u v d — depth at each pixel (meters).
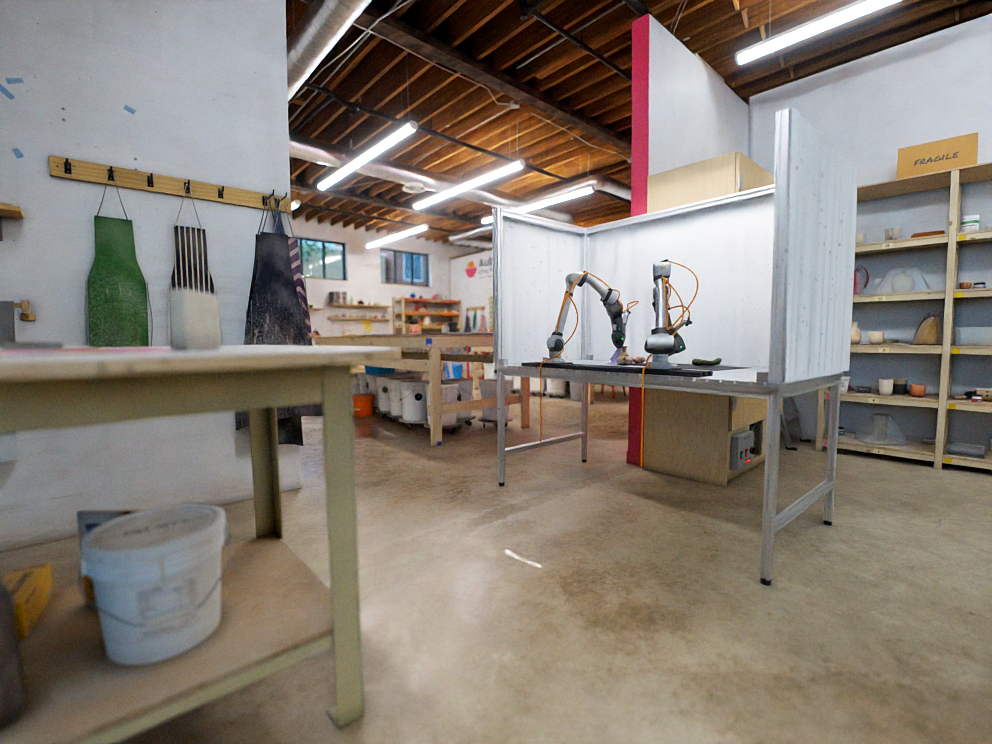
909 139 3.253
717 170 2.578
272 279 2.405
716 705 1.073
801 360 1.610
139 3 2.070
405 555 1.854
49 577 1.103
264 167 2.480
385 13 3.435
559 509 2.341
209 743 0.974
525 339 2.848
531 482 2.782
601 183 6.524
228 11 2.316
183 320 0.733
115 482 2.116
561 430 4.323
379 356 0.825
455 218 9.256
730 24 3.715
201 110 2.267
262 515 1.472
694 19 3.663
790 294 1.490
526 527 2.122
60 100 1.913
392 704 1.089
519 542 1.966
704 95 3.438
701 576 1.666
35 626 0.990
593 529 2.092
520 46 3.996
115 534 0.920
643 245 2.818
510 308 2.760
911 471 2.894
